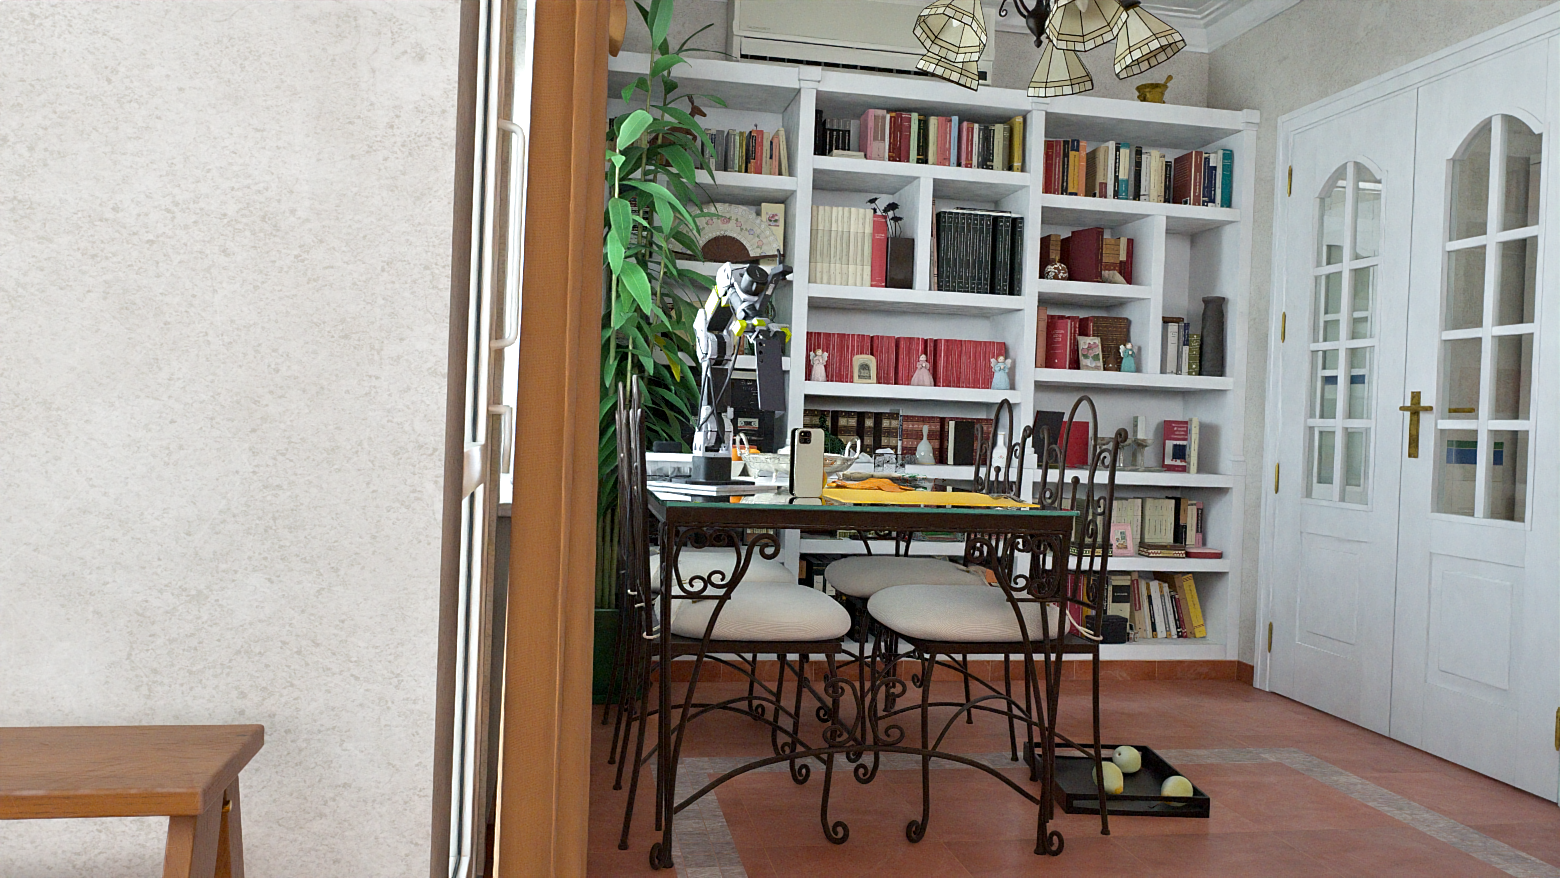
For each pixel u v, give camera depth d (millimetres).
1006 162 4263
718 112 4387
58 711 1169
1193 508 4532
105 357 1172
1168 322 4471
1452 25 3445
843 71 4326
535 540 1362
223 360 1192
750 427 4086
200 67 1183
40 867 1169
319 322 1209
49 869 1170
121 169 1171
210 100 1186
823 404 4484
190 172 1183
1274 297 4241
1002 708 3799
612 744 3033
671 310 4182
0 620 1158
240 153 1192
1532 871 2514
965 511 2418
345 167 1211
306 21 1202
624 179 3672
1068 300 4521
